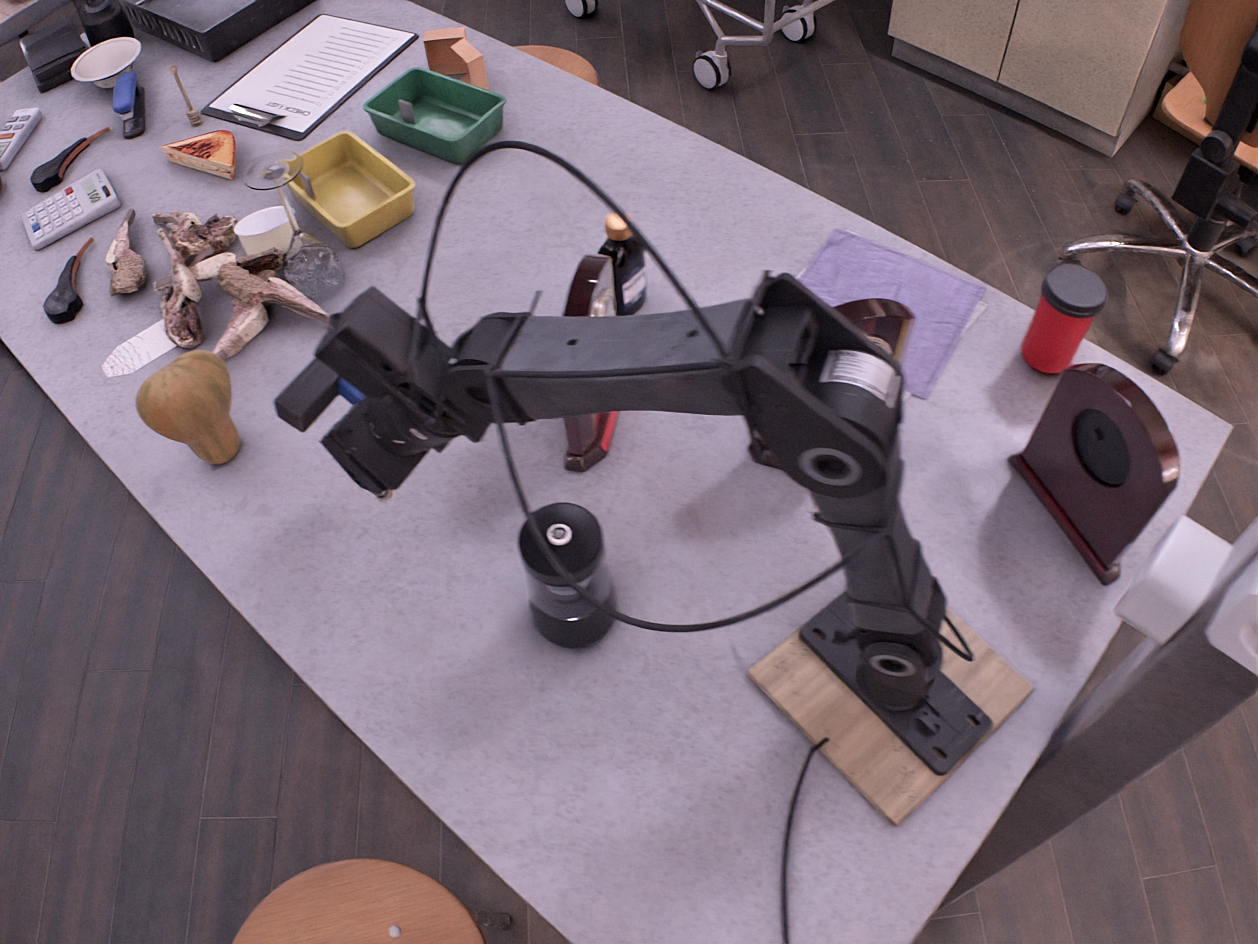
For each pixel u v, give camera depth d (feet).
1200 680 2.100
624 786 2.766
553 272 3.950
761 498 3.302
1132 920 4.781
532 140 4.459
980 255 7.619
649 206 4.159
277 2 5.131
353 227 3.967
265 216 4.101
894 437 2.100
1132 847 5.004
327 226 4.124
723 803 2.727
